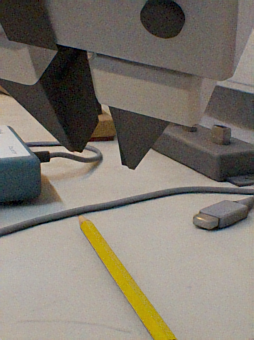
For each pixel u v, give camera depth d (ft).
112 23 0.266
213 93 1.792
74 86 0.404
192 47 0.258
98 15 0.265
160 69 0.306
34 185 1.102
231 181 1.264
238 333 0.683
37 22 0.279
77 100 0.416
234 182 1.254
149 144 0.388
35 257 0.888
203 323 0.705
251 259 0.888
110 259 0.828
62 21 0.278
